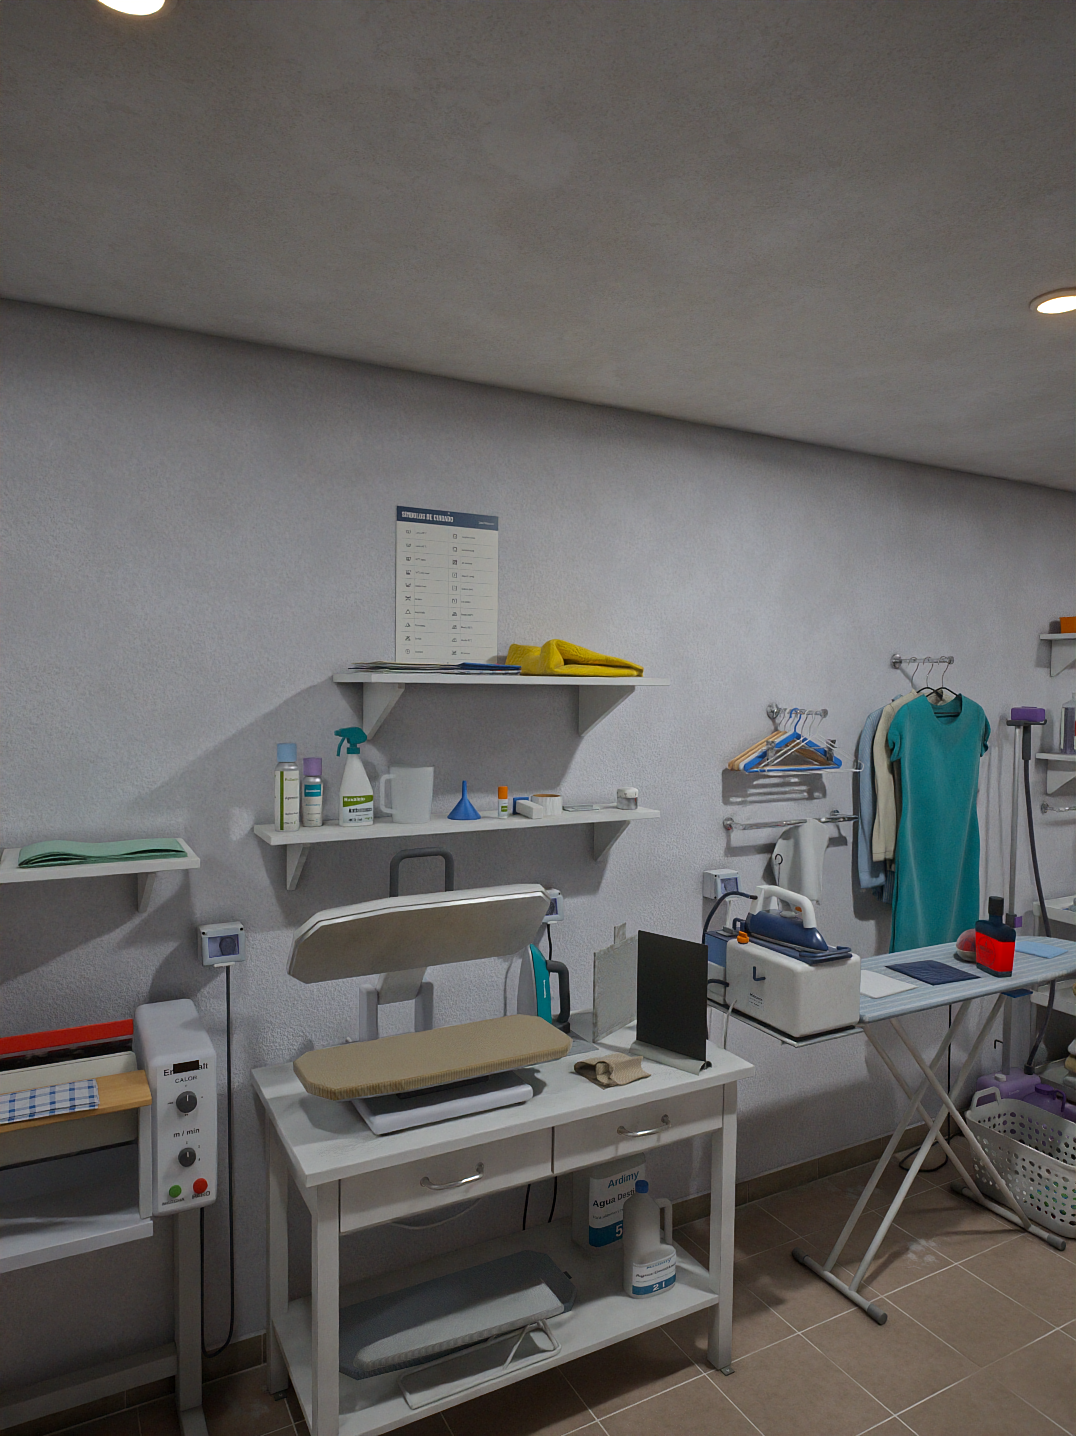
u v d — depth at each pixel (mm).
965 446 3129
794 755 3147
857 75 1238
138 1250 2208
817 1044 3256
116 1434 2125
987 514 3575
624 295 1952
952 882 3222
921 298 1947
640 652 2828
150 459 2149
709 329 2133
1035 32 1151
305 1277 2407
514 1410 2214
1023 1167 3307
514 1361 2106
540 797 2533
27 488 2033
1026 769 3596
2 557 2015
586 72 1240
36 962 2079
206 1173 1888
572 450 2685
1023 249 1723
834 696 3225
